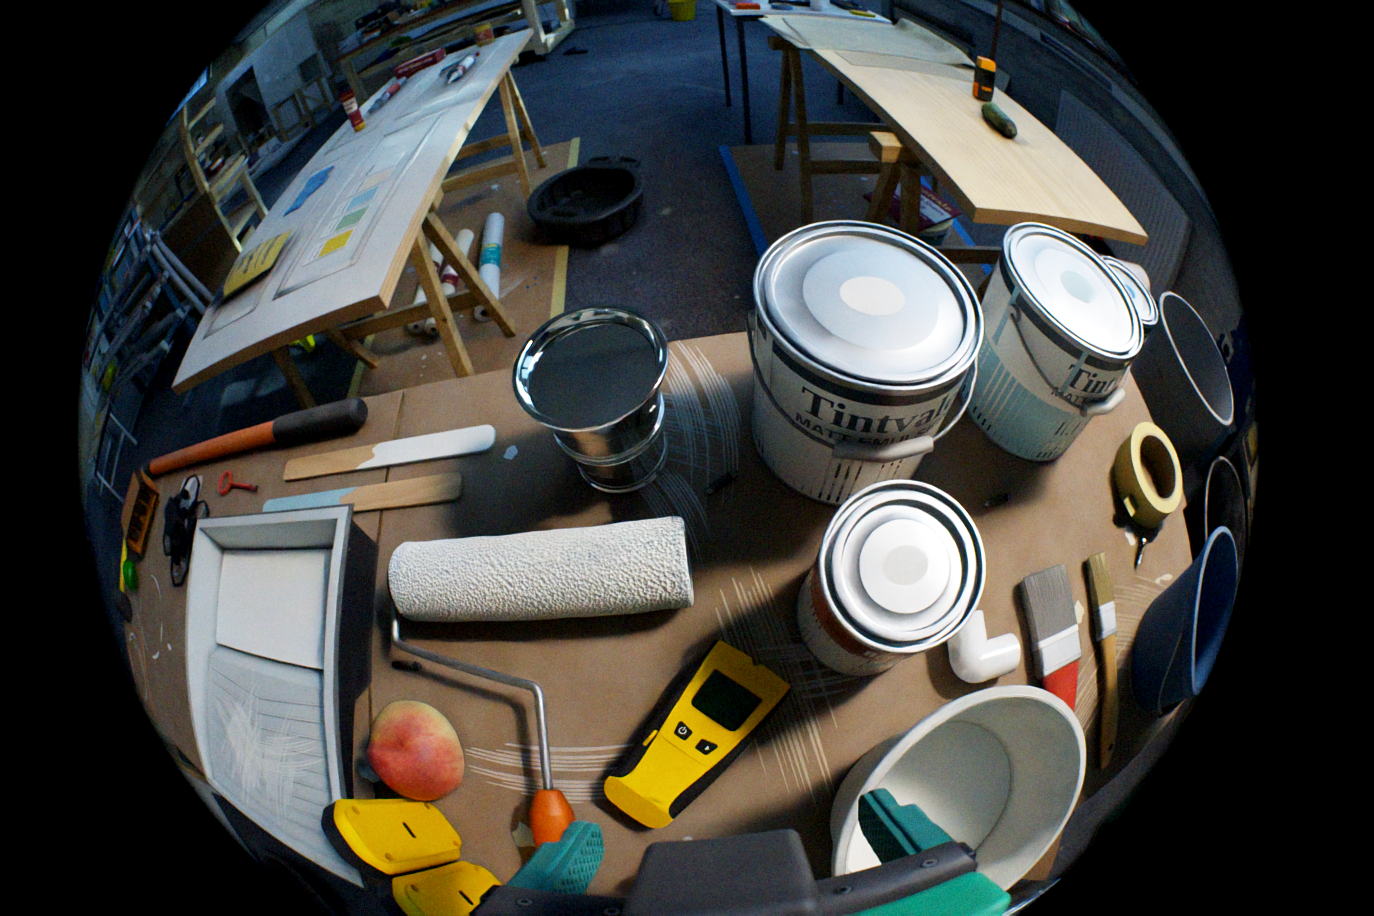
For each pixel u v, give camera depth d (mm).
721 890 58
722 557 403
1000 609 342
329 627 328
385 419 519
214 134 1421
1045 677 292
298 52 4082
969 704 208
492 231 1906
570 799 312
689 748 305
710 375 494
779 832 79
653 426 387
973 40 1946
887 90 953
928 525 279
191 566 369
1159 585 302
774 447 402
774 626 369
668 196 2005
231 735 285
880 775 198
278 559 424
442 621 367
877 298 317
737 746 303
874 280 326
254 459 523
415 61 1654
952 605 252
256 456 525
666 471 448
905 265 332
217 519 398
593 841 143
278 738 296
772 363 329
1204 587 231
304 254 863
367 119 1385
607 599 344
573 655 374
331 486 483
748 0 1635
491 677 339
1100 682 278
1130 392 420
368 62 5781
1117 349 270
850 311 314
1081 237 936
